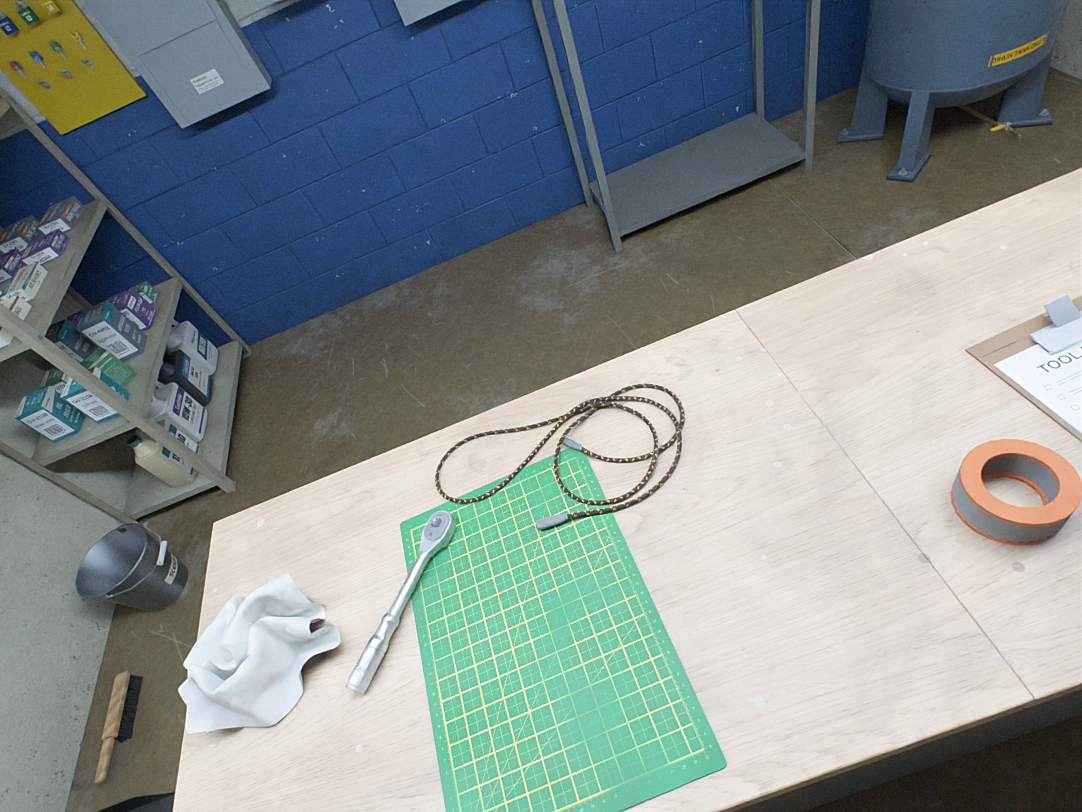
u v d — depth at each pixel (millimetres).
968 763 1283
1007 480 690
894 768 1072
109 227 2546
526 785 646
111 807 1725
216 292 2870
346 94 2405
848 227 2347
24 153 2284
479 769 670
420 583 837
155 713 1957
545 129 2696
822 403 822
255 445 2623
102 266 2655
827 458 772
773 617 676
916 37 2094
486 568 820
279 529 981
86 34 2066
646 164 2854
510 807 638
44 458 2145
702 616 700
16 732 1800
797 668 639
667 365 945
